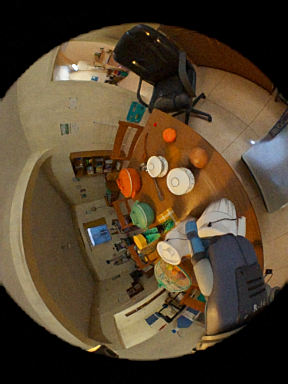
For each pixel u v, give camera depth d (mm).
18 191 406
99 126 1456
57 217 1916
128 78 1301
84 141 1578
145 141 497
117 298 1180
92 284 1813
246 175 412
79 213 3760
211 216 146
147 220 515
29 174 626
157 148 430
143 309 1199
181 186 288
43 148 946
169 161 388
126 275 2612
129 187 565
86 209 4072
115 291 1543
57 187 2168
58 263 951
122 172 600
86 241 3206
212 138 614
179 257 179
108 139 1911
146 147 503
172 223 420
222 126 466
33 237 587
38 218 931
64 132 1062
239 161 447
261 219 274
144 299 1064
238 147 413
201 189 284
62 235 1846
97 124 1385
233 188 177
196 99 477
